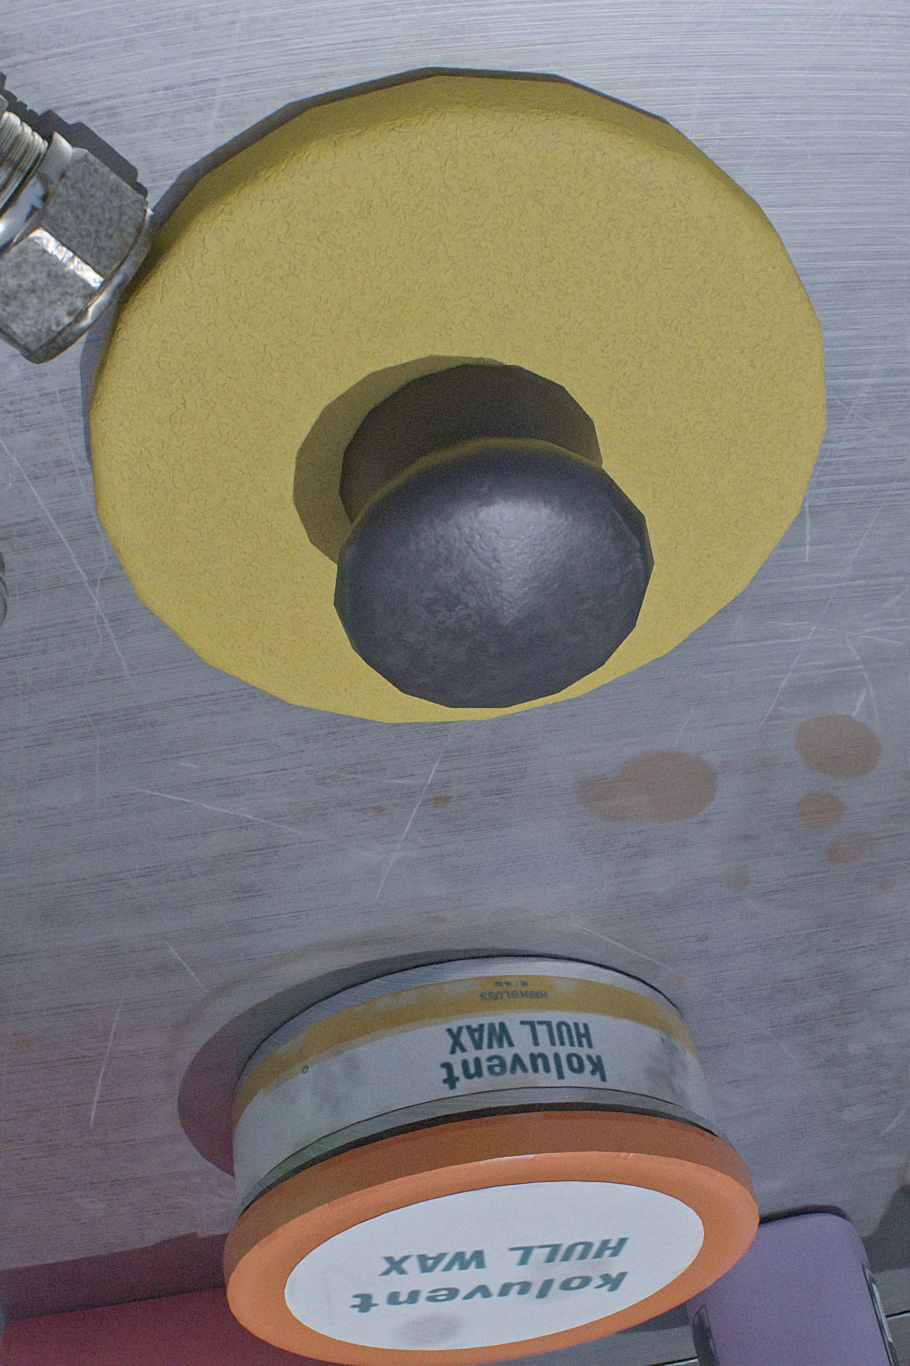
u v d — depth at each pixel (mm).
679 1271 345
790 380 183
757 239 165
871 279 192
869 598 245
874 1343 436
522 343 170
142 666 226
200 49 147
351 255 156
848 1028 368
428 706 221
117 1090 328
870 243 187
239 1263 295
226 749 245
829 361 203
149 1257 406
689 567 207
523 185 153
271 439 175
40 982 288
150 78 148
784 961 336
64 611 213
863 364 204
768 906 316
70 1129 338
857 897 320
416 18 150
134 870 266
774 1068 378
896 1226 497
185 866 268
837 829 298
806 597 242
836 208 181
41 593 209
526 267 162
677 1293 356
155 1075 325
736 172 175
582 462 161
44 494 195
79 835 255
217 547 187
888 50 162
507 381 171
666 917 312
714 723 264
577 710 254
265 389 169
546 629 170
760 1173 433
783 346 178
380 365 169
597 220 159
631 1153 284
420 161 149
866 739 276
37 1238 384
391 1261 308
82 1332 420
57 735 234
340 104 152
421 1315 338
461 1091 289
